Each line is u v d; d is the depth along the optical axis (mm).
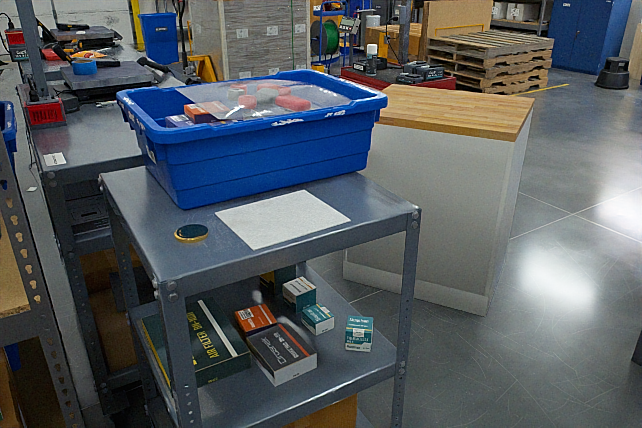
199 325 1450
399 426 1522
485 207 2344
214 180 1202
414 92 2795
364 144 1381
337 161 1364
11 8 9130
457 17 7078
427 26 6859
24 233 1061
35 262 1094
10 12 9144
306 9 6587
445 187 2391
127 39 10325
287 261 1077
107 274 1983
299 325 1537
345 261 2821
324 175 1363
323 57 8512
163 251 1043
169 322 987
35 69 2082
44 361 2010
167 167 1176
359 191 1301
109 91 2124
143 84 2180
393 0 10976
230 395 1294
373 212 1195
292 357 1342
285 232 1106
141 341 1477
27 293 1110
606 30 7267
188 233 1088
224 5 6018
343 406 1519
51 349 1186
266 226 1130
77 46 3006
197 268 986
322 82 1569
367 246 2717
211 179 1197
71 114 1939
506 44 6356
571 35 7704
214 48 6422
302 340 1401
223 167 1200
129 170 1434
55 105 1769
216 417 1233
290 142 1258
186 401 1082
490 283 2484
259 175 1262
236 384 1327
